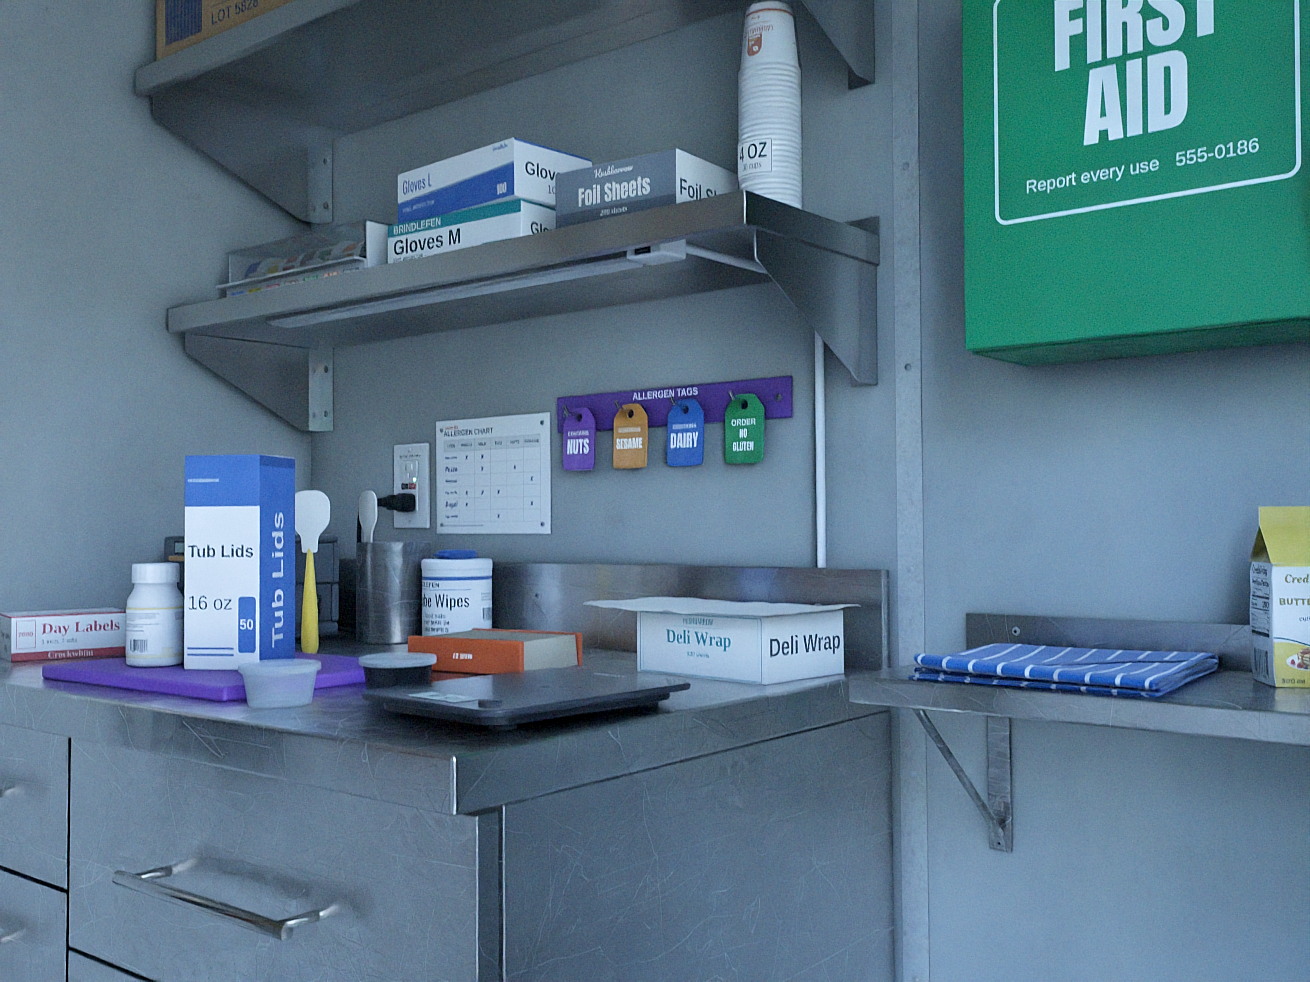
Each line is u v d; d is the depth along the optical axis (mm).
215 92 1728
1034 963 1161
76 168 1605
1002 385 1188
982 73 1068
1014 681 953
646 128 1468
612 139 1501
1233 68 942
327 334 1843
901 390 1253
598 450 1508
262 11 1502
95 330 1619
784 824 1099
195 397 1724
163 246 1693
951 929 1213
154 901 1071
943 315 1227
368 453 1782
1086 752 1133
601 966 911
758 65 1213
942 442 1226
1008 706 944
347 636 1674
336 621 1792
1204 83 955
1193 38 961
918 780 1235
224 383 1759
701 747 1008
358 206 1804
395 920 874
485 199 1374
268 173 1791
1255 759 1045
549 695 951
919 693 990
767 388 1350
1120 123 994
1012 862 1175
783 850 1097
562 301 1546
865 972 1200
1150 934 1096
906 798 1243
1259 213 929
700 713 1008
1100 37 1005
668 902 972
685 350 1427
